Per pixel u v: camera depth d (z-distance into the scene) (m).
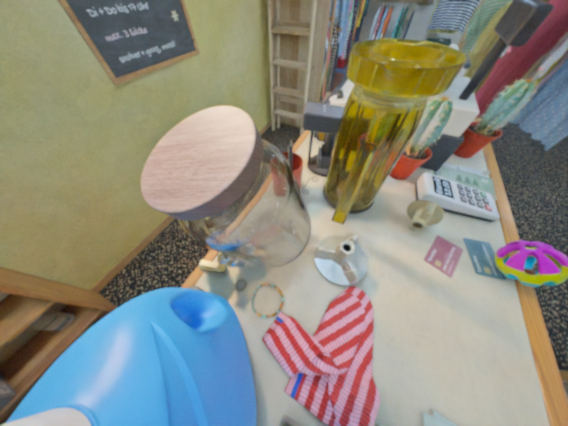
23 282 0.780
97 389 0.090
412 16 2.408
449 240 0.408
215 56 1.360
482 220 0.433
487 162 0.566
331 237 0.408
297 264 0.380
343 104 0.526
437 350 0.292
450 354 0.289
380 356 0.288
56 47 0.724
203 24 1.200
